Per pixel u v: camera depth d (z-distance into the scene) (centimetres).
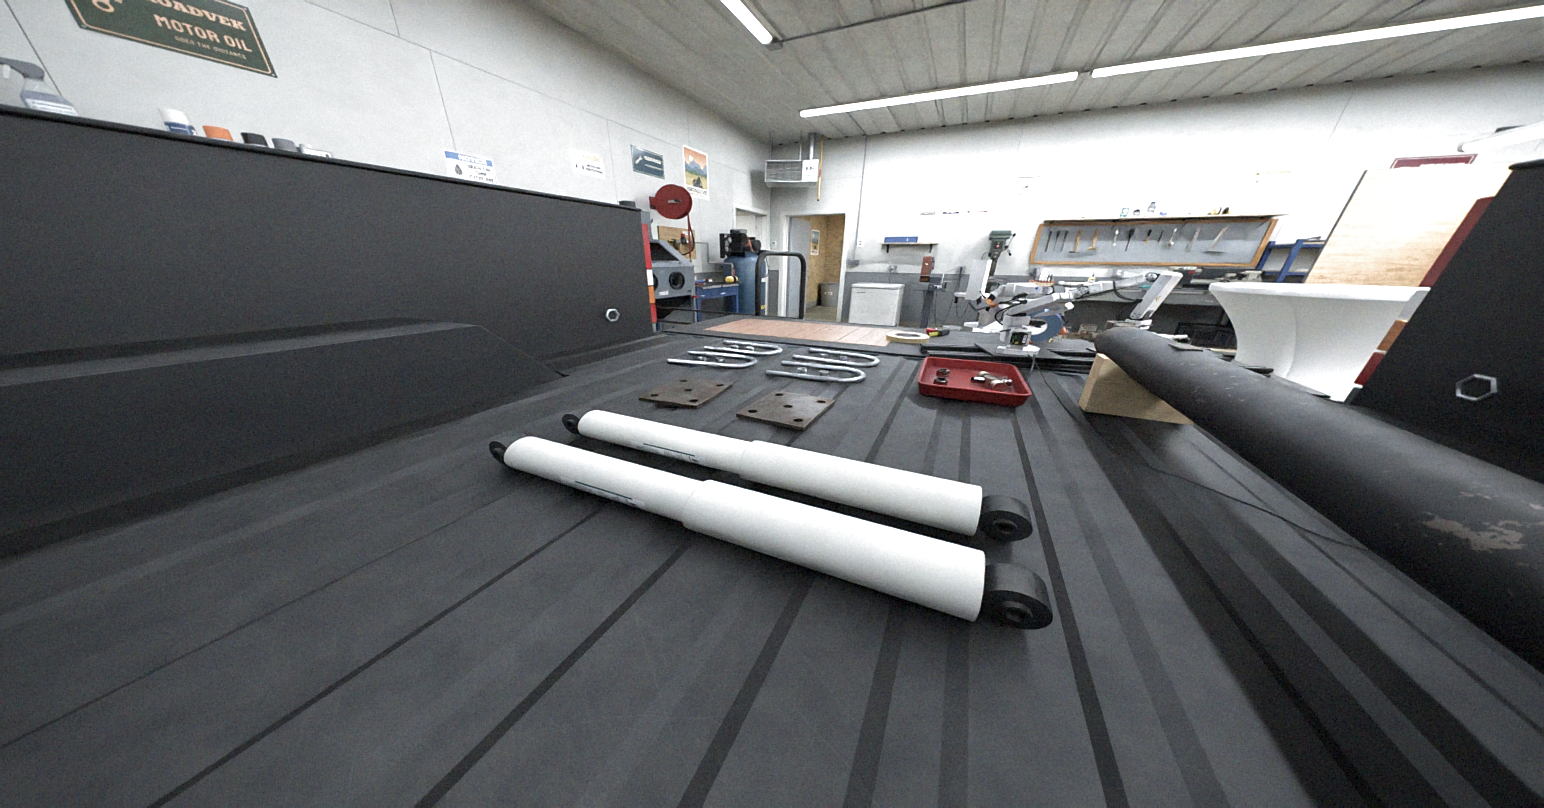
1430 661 26.0
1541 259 55.8
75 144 47.1
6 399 35.3
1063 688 24.1
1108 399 67.1
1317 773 20.2
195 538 35.9
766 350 113.2
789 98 397.8
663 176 388.0
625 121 336.8
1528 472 51.3
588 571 32.6
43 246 46.6
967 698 23.5
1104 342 74.6
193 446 44.8
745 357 101.4
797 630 27.6
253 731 21.9
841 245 837.2
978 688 24.0
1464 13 252.1
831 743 21.2
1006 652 26.3
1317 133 365.5
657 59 322.9
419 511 40.2
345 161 66.5
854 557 29.7
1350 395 77.8
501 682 24.6
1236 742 21.4
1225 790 19.5
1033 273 488.1
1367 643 27.2
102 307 50.6
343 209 67.9
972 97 390.5
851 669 25.0
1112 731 22.4
